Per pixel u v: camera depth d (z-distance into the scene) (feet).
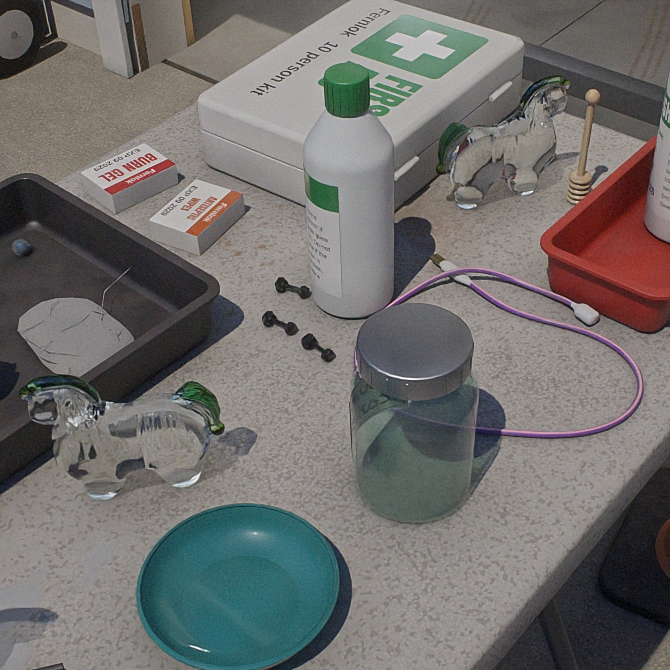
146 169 3.430
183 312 2.779
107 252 3.141
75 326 2.932
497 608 2.301
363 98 2.624
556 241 2.986
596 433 2.654
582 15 9.549
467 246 3.209
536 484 2.543
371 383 2.253
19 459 2.589
